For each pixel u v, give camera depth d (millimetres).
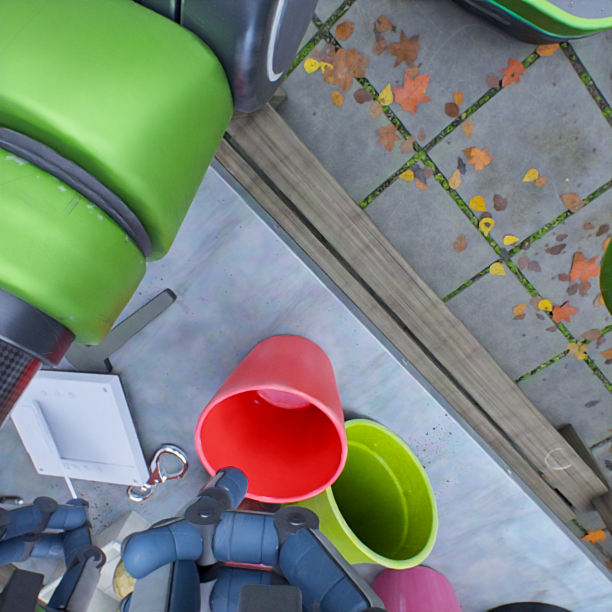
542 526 436
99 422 416
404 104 1037
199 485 469
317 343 376
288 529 158
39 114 123
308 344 361
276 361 317
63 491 499
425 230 1162
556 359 1276
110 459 436
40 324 134
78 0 134
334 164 1117
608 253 173
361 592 130
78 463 446
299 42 195
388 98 1038
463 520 445
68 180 133
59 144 130
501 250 1158
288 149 867
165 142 142
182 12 142
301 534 155
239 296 366
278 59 172
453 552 467
